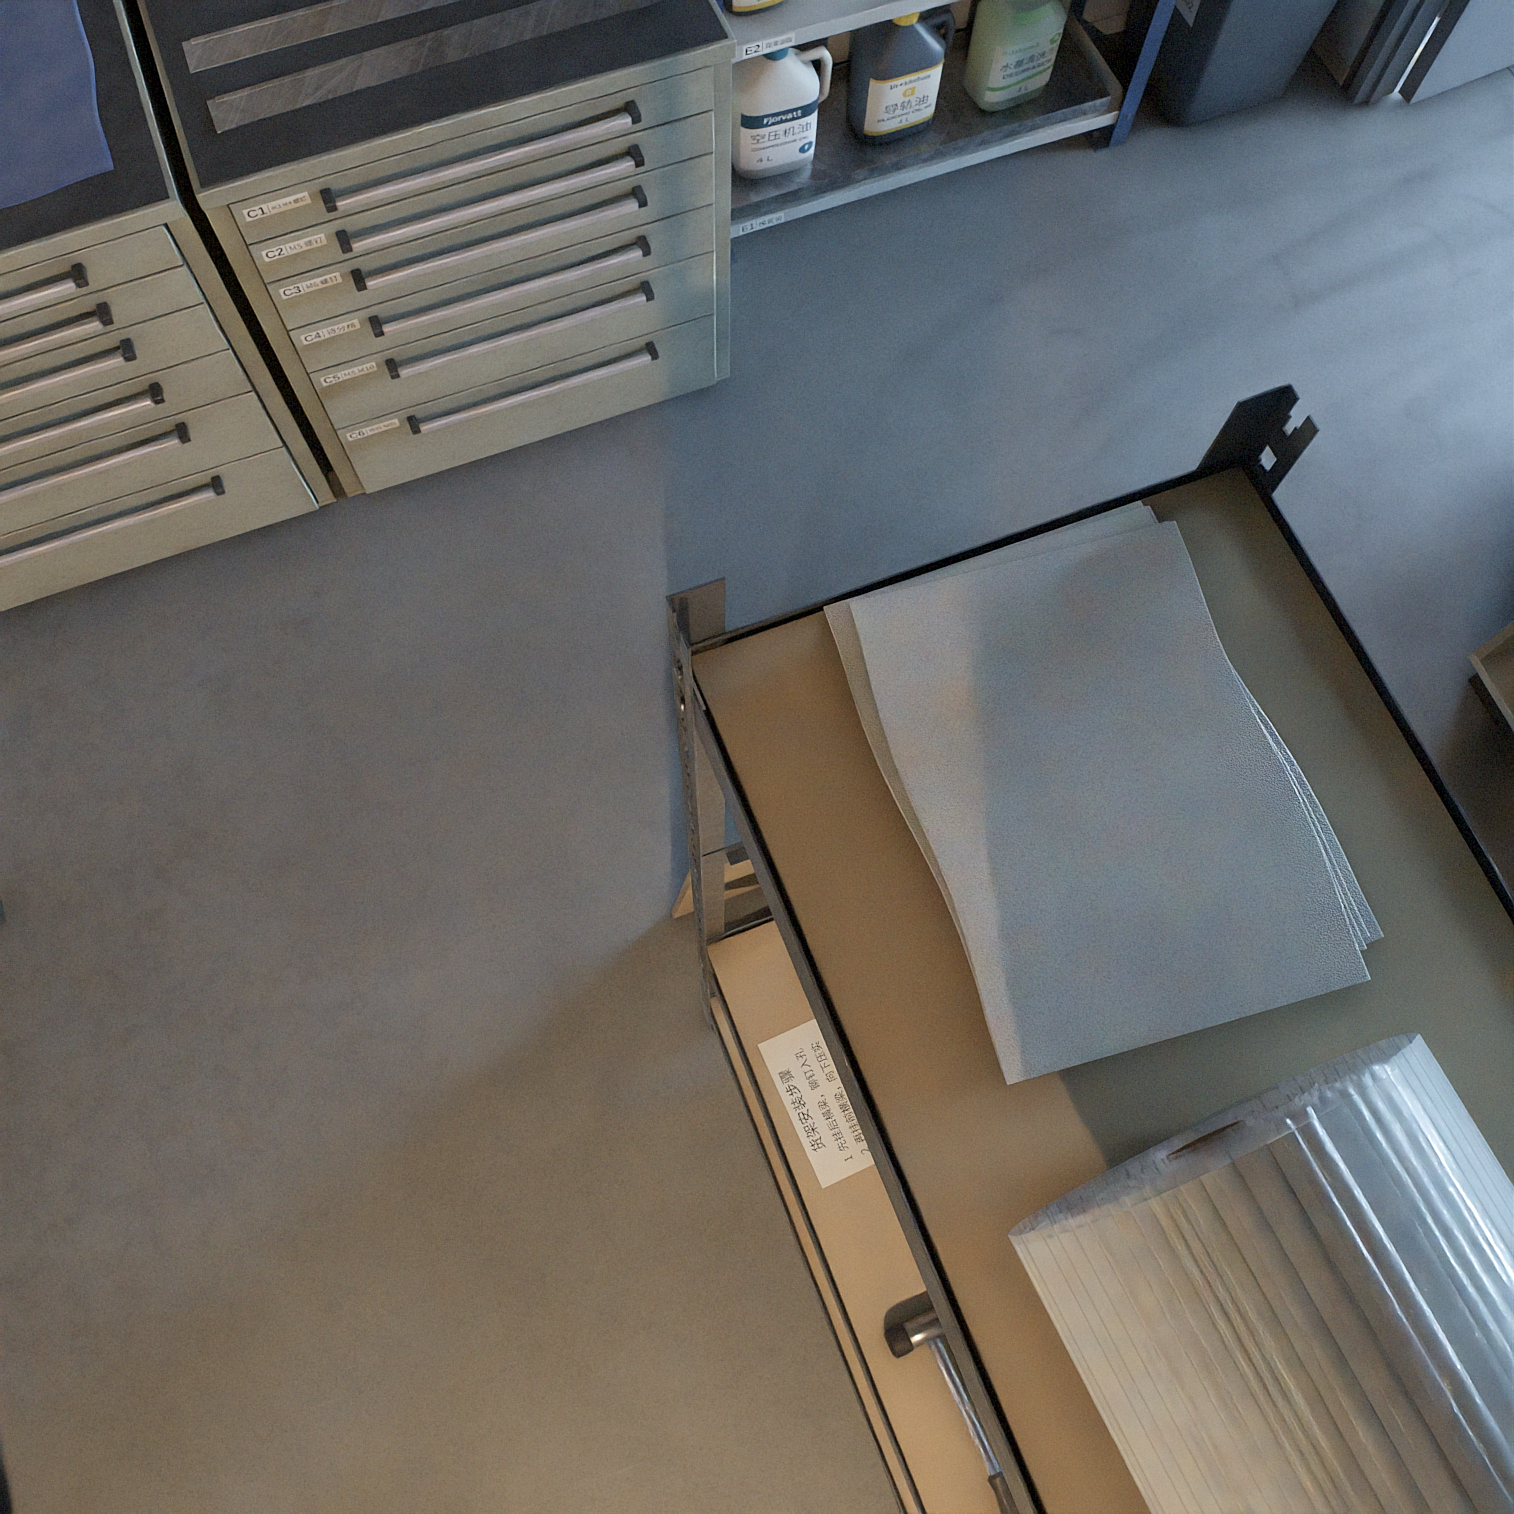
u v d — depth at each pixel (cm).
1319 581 86.2
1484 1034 76.5
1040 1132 74.4
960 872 77.4
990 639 82.6
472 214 185.6
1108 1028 74.5
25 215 167.7
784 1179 197.0
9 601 229.9
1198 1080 75.5
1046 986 75.2
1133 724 80.7
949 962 77.6
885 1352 152.6
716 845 129.6
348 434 223.4
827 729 82.5
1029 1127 74.5
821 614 85.3
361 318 200.4
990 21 253.2
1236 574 86.5
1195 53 264.4
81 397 193.6
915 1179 73.4
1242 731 80.7
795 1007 165.9
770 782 81.3
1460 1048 76.2
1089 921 76.5
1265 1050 76.1
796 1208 195.6
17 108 173.8
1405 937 78.4
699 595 78.2
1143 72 262.3
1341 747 82.5
